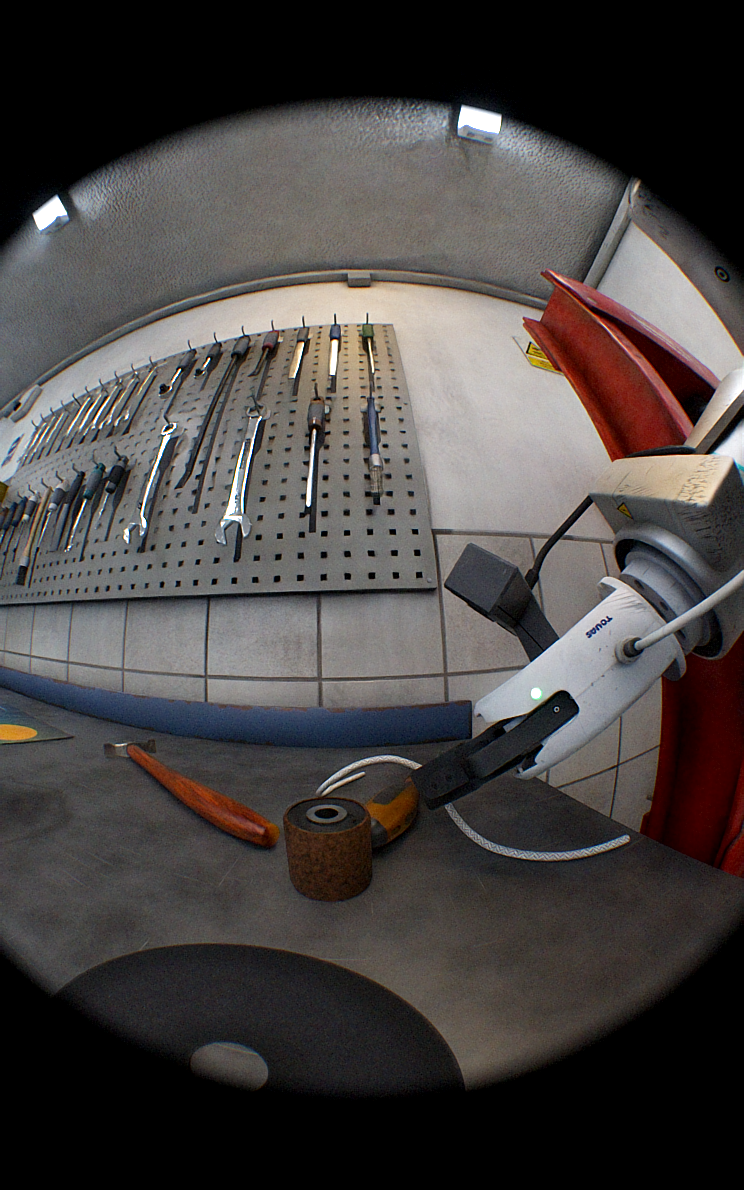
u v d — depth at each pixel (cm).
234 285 74.7
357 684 45.5
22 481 55.8
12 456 63.3
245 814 15.0
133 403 59.0
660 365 20.5
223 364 63.7
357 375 57.9
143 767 24.0
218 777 25.5
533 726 11.1
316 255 69.4
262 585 46.8
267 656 46.4
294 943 6.5
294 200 40.2
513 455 55.6
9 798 8.2
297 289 76.6
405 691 45.3
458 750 15.6
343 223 53.9
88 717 38.8
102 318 67.0
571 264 52.4
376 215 49.9
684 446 8.3
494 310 74.1
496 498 53.0
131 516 50.2
